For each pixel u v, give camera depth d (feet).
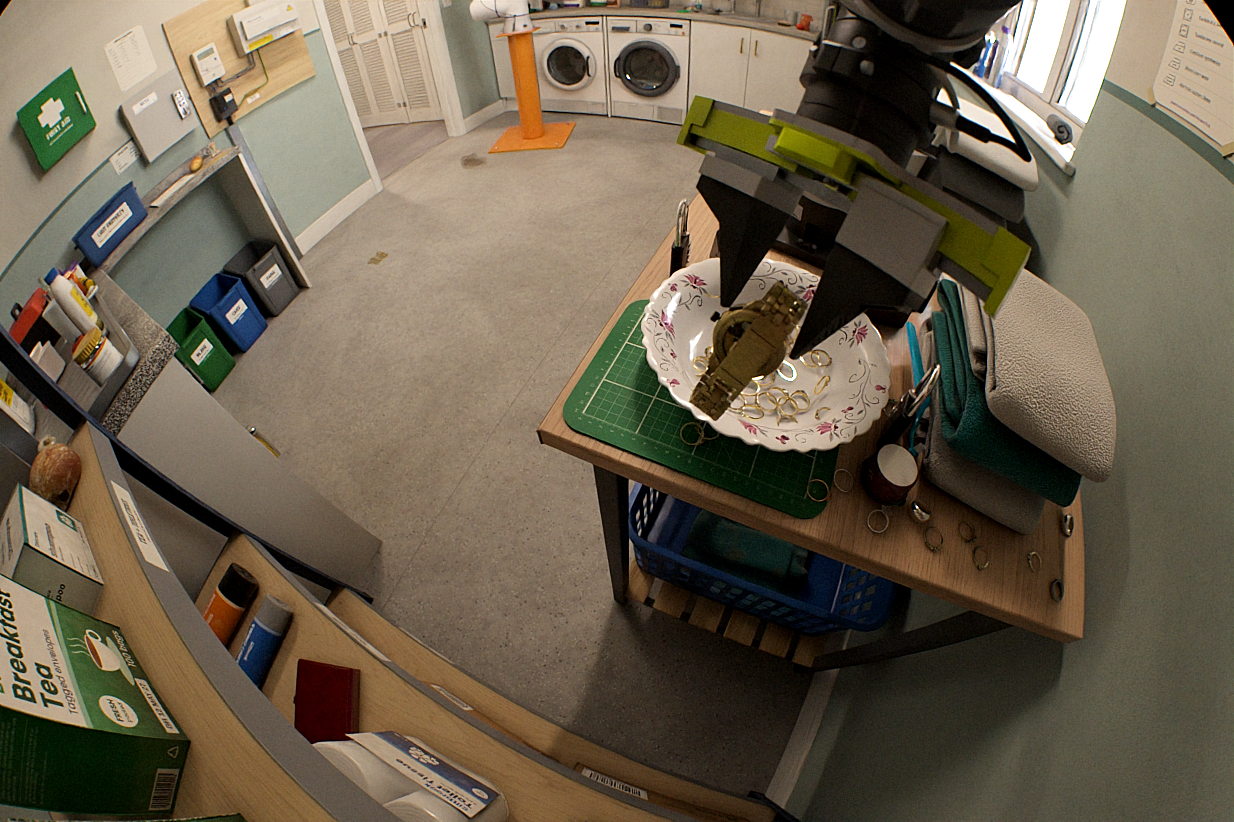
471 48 8.008
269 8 3.232
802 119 0.459
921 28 0.262
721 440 1.206
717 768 2.858
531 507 4.146
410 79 9.392
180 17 2.139
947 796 1.037
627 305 1.506
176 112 3.093
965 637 1.333
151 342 1.488
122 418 1.342
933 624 1.565
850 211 0.477
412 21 7.583
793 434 1.035
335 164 6.729
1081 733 0.590
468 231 6.680
